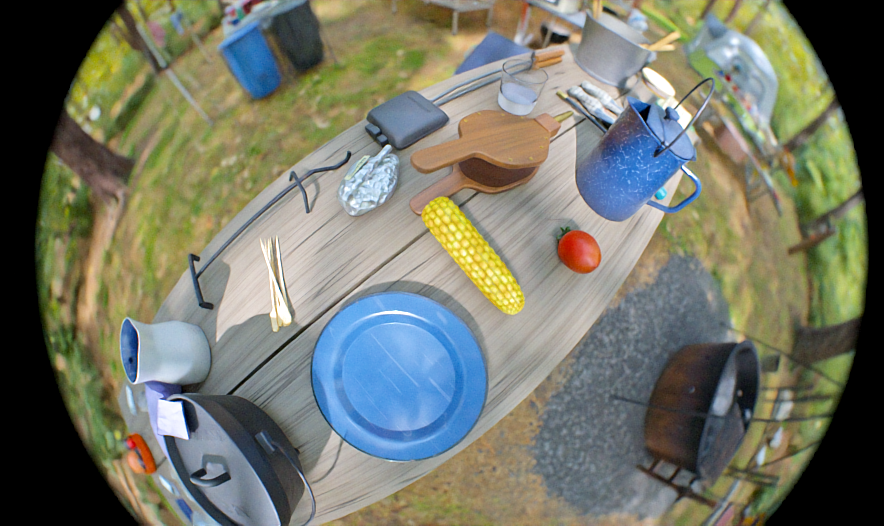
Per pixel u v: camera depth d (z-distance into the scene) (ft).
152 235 3.546
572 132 1.402
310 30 3.910
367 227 1.134
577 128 1.420
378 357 0.952
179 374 0.616
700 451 1.501
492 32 4.419
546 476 2.714
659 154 0.709
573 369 3.294
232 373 0.862
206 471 0.368
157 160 4.375
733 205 4.749
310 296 1.021
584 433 2.953
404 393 0.911
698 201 4.537
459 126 1.037
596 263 0.906
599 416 3.034
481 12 6.941
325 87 4.980
